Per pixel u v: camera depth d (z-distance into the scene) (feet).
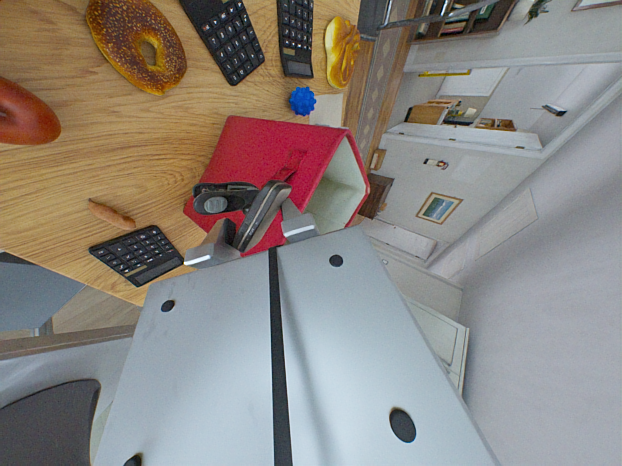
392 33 5.926
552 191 5.523
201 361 0.211
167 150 0.999
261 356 0.198
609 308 2.677
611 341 2.454
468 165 8.610
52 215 0.797
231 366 0.200
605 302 2.762
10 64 0.572
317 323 0.203
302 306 0.218
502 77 12.744
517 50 5.970
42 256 0.836
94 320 3.303
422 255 14.359
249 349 0.205
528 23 5.574
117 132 0.821
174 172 1.079
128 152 0.882
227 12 0.881
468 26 6.231
